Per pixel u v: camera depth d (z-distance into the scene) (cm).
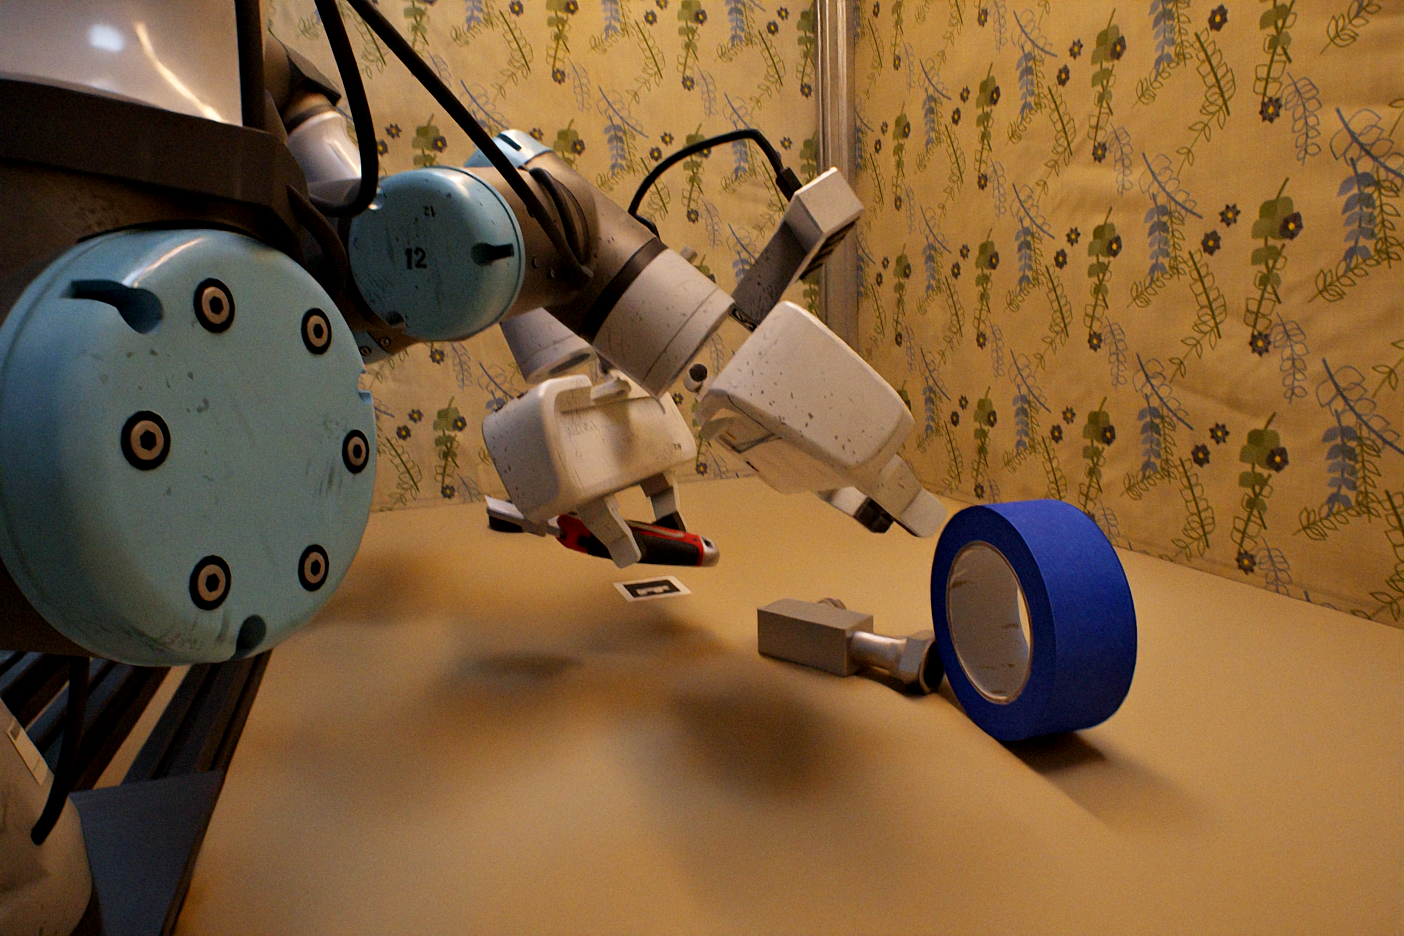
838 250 117.6
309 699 51.3
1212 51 65.0
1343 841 33.5
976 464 97.8
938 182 99.8
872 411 34.0
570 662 56.0
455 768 42.6
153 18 17.9
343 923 31.2
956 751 42.6
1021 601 64.6
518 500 50.3
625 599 68.7
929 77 99.5
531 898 32.5
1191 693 47.7
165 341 15.3
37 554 14.3
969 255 95.7
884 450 34.1
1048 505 42.9
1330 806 36.0
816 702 48.8
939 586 48.3
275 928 31.0
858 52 113.5
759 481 118.1
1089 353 80.2
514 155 40.6
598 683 52.5
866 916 30.8
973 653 46.9
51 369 13.9
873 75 110.6
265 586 17.8
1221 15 63.9
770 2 113.8
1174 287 70.6
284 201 18.1
